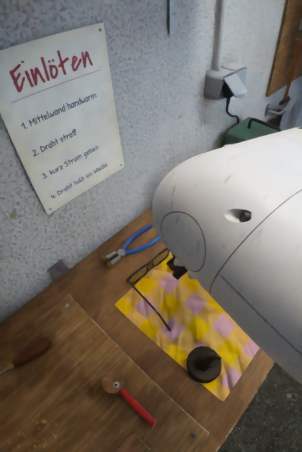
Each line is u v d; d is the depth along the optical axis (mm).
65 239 596
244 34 718
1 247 473
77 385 464
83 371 481
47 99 398
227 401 460
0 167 399
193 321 564
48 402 443
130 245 702
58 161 474
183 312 577
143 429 418
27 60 344
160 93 591
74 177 521
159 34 499
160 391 459
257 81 934
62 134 452
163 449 397
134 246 700
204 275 164
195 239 160
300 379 136
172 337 541
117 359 497
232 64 722
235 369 497
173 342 535
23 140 403
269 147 180
